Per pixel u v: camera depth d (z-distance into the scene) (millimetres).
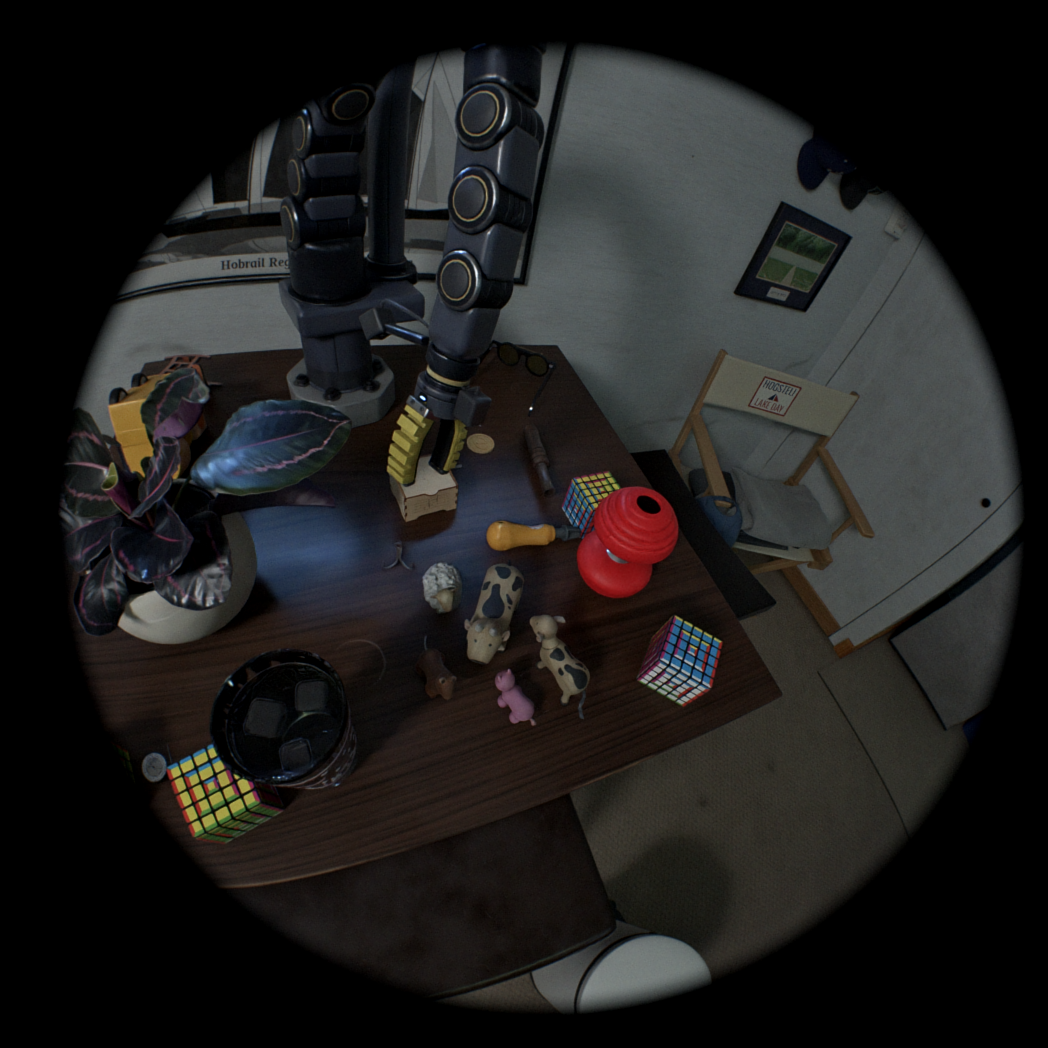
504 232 287
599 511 471
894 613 1428
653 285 1086
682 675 433
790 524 1309
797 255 1128
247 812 280
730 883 1066
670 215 943
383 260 574
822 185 968
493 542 532
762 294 1209
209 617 353
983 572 1747
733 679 508
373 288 561
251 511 512
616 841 1096
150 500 291
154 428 304
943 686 1486
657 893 1026
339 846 326
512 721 415
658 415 1513
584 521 577
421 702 419
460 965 400
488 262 292
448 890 446
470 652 393
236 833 300
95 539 288
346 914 405
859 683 1578
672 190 894
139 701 349
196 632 353
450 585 452
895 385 1315
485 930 427
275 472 345
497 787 385
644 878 1046
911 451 1304
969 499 1145
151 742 331
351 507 550
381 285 571
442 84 600
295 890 404
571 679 407
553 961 423
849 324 1423
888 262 1231
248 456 342
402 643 453
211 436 574
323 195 427
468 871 462
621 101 713
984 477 1088
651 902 1010
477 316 318
